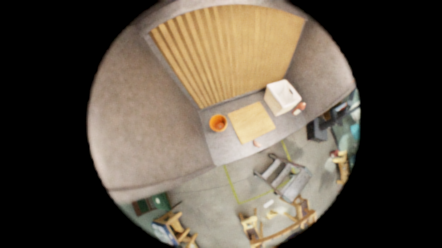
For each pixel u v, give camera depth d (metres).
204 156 0.571
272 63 0.587
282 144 1.436
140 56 0.179
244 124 0.784
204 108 0.864
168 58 0.332
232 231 0.834
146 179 0.121
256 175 1.265
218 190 1.286
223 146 0.747
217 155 0.724
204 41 0.326
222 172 1.417
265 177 1.040
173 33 0.228
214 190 1.293
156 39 0.213
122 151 0.092
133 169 0.101
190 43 0.316
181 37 0.268
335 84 0.260
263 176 1.052
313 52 0.315
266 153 1.432
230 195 1.221
